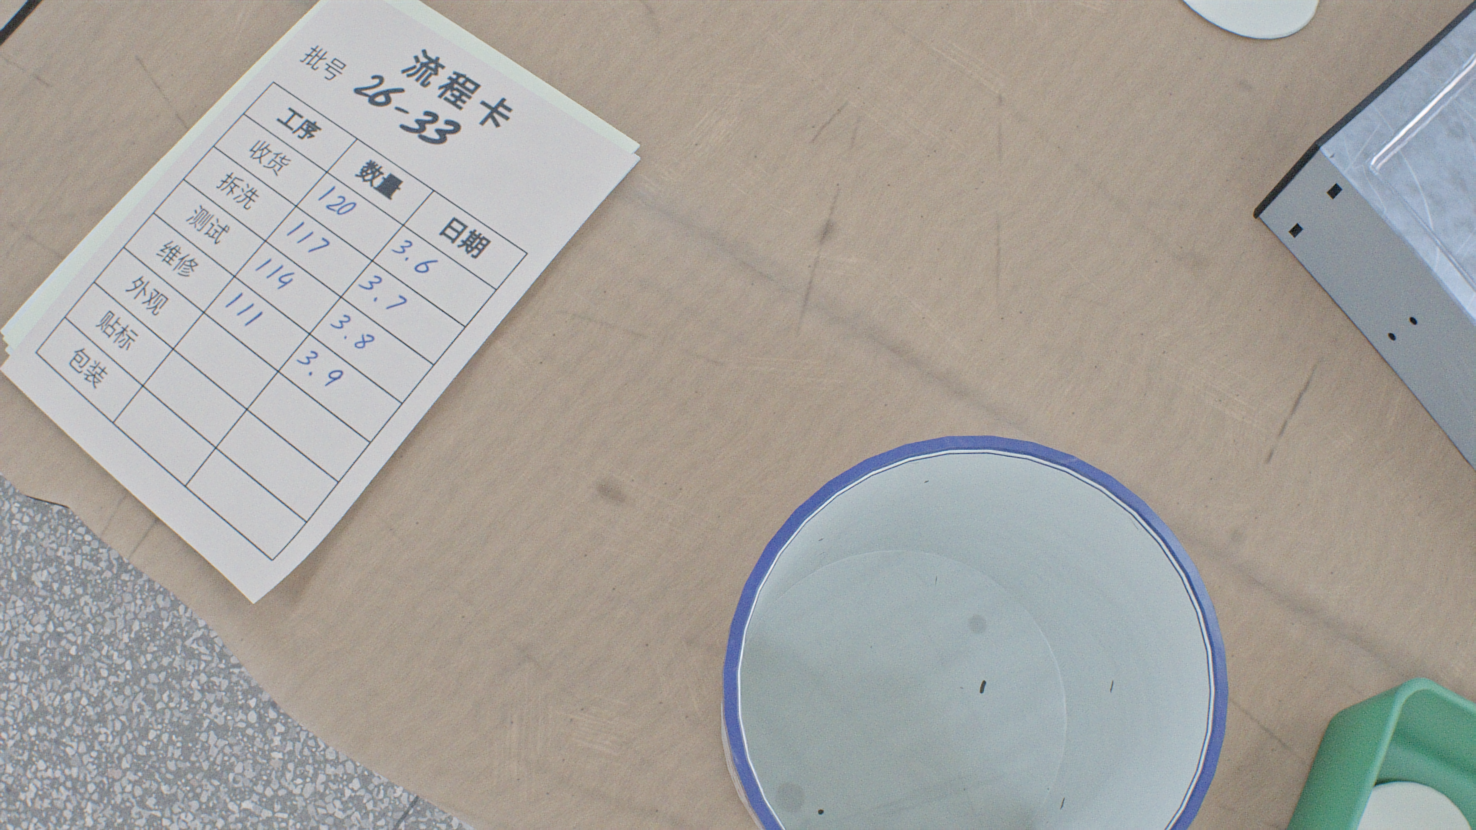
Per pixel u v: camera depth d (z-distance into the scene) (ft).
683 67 1.104
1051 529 0.789
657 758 0.913
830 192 1.069
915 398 1.011
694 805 0.901
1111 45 1.136
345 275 1.014
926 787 0.896
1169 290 1.055
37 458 0.959
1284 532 0.986
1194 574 0.674
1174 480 0.997
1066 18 1.143
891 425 1.003
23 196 1.039
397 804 3.886
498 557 0.958
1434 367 0.983
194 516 0.942
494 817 0.897
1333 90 1.133
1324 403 1.025
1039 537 0.814
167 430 0.964
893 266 1.049
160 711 3.935
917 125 1.096
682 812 0.900
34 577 4.056
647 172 1.067
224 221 1.026
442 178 1.046
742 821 0.898
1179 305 1.051
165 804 3.834
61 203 1.037
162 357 0.984
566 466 0.984
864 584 0.944
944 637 0.933
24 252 1.020
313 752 3.925
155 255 1.013
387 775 0.905
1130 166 1.094
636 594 0.954
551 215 1.038
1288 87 1.132
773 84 1.102
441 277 1.016
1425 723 0.864
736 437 0.996
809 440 0.997
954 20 1.134
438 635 0.937
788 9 1.129
